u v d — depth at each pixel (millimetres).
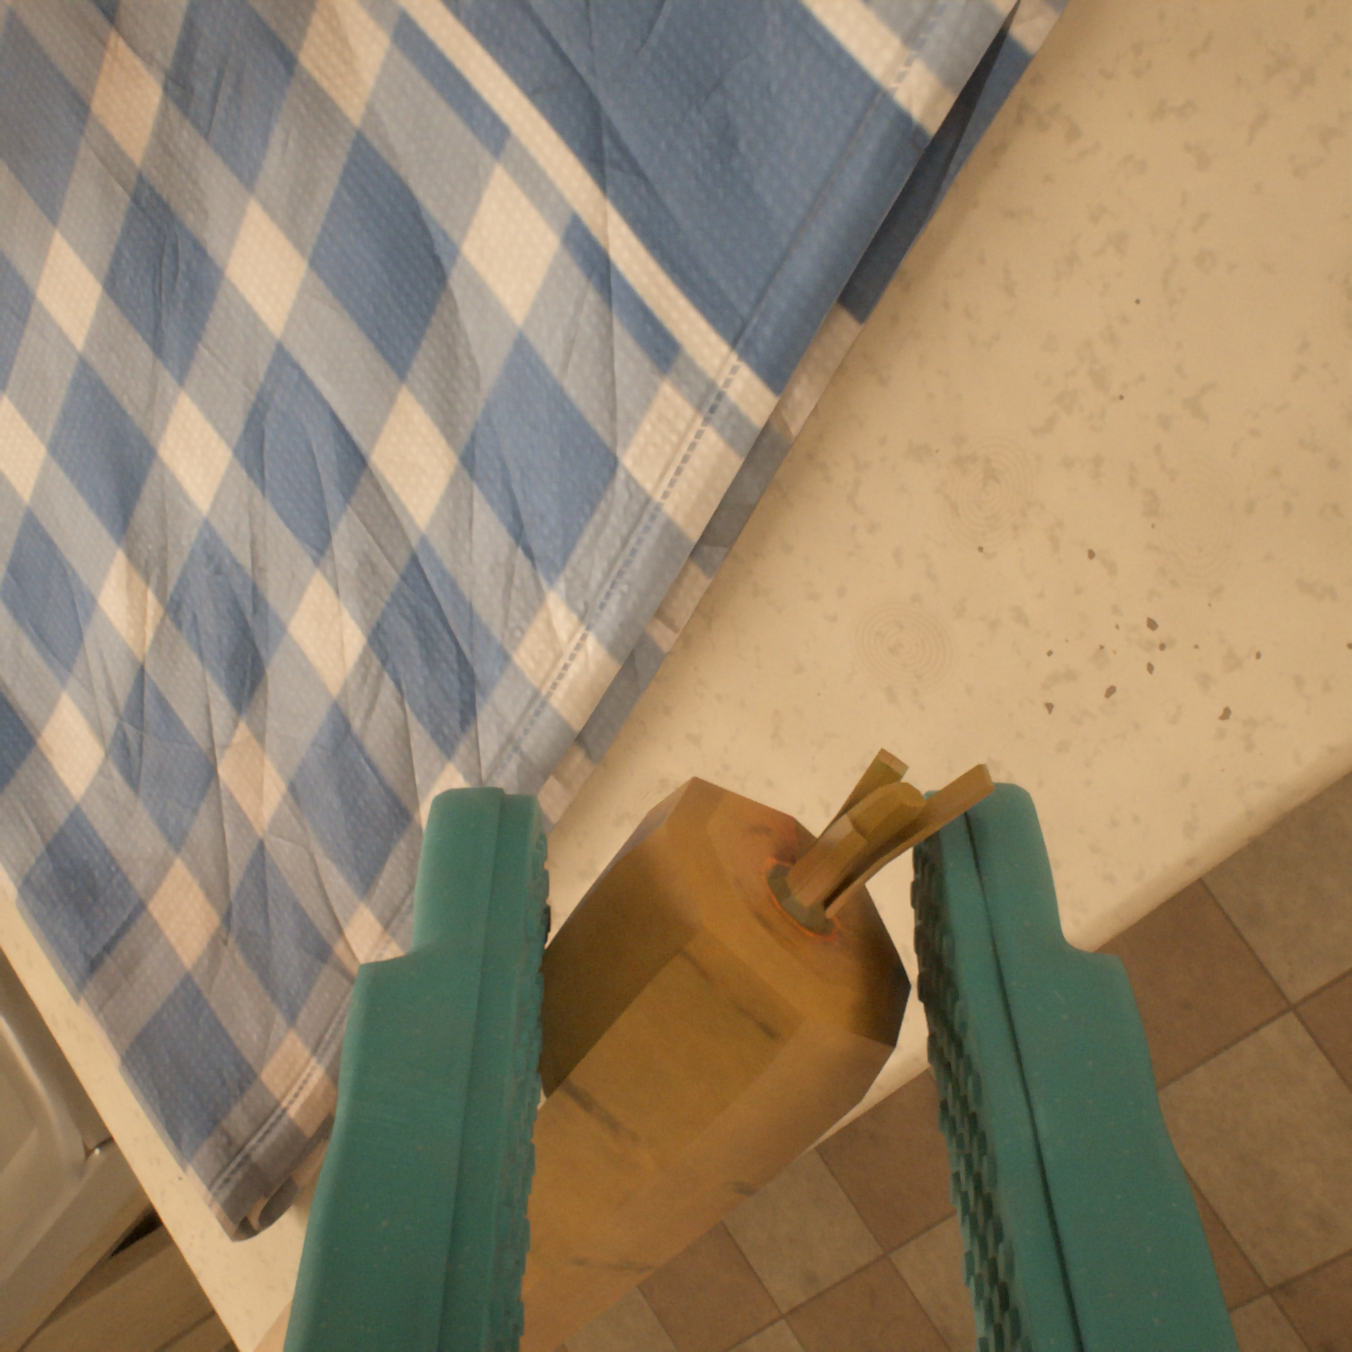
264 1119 376
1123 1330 131
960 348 242
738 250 250
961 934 167
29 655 395
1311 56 205
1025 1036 155
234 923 373
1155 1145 146
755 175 245
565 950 183
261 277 316
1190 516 229
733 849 179
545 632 293
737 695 283
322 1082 367
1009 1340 137
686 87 249
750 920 172
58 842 396
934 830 177
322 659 334
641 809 302
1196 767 238
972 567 250
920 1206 1537
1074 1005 158
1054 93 225
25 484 379
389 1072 153
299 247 308
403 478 307
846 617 266
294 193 305
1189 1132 1353
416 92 282
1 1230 494
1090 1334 131
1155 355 226
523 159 272
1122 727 243
